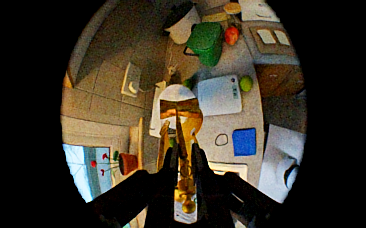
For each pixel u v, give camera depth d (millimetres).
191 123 221
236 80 356
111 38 267
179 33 490
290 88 458
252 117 314
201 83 451
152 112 391
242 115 340
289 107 650
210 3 470
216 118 403
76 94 156
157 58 584
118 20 271
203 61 435
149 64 517
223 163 349
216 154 377
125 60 361
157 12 545
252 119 313
